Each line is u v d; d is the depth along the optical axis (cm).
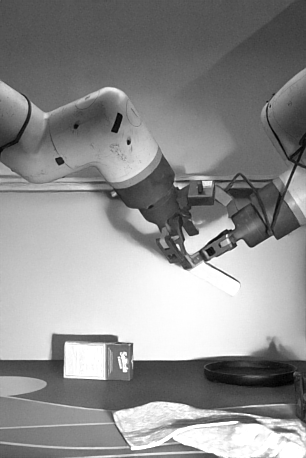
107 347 144.7
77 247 178.2
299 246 175.1
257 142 186.9
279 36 188.3
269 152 186.4
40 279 178.1
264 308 174.5
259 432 87.4
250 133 187.3
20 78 194.5
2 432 99.3
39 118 88.5
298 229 175.4
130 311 176.3
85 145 87.0
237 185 173.0
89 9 194.0
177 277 176.3
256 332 174.2
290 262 175.0
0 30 196.1
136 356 175.5
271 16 188.9
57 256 178.3
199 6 191.0
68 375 146.6
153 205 96.0
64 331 176.9
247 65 188.6
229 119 188.1
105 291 177.0
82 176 190.9
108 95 85.1
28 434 98.0
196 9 191.0
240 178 173.1
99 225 178.3
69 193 179.3
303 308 174.0
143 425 99.7
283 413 111.2
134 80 191.4
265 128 107.3
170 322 175.6
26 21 195.5
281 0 188.9
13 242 179.2
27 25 195.4
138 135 88.1
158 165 92.1
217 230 176.5
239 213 108.7
